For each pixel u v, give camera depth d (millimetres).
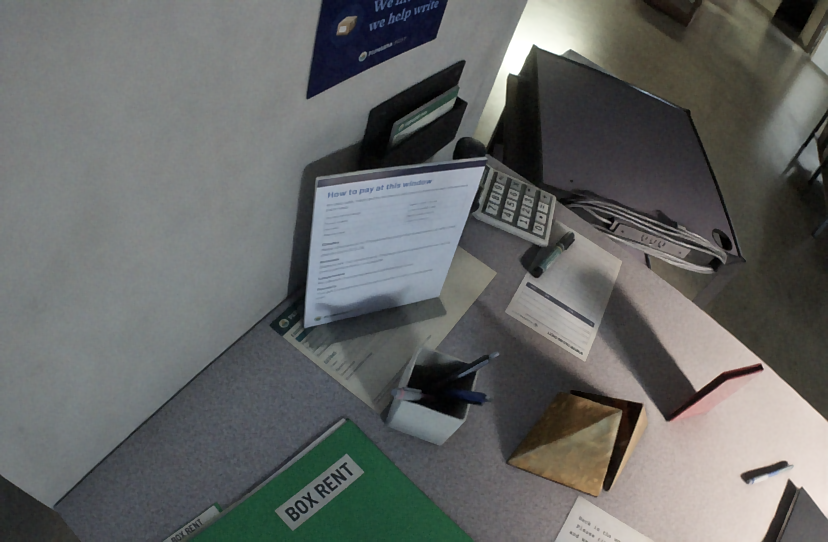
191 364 579
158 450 535
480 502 592
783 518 643
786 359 2465
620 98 1410
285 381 631
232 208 467
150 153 332
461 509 582
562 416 644
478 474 614
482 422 659
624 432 609
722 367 814
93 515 462
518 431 662
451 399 666
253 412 596
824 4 8610
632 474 655
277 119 439
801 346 2571
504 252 848
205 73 329
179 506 503
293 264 659
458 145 691
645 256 1600
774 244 3133
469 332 739
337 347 676
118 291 388
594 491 619
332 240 579
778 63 6805
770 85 5628
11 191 239
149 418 559
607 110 1337
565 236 883
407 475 595
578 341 773
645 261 1585
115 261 365
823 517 632
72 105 247
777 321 2639
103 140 286
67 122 251
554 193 1052
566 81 1377
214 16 300
